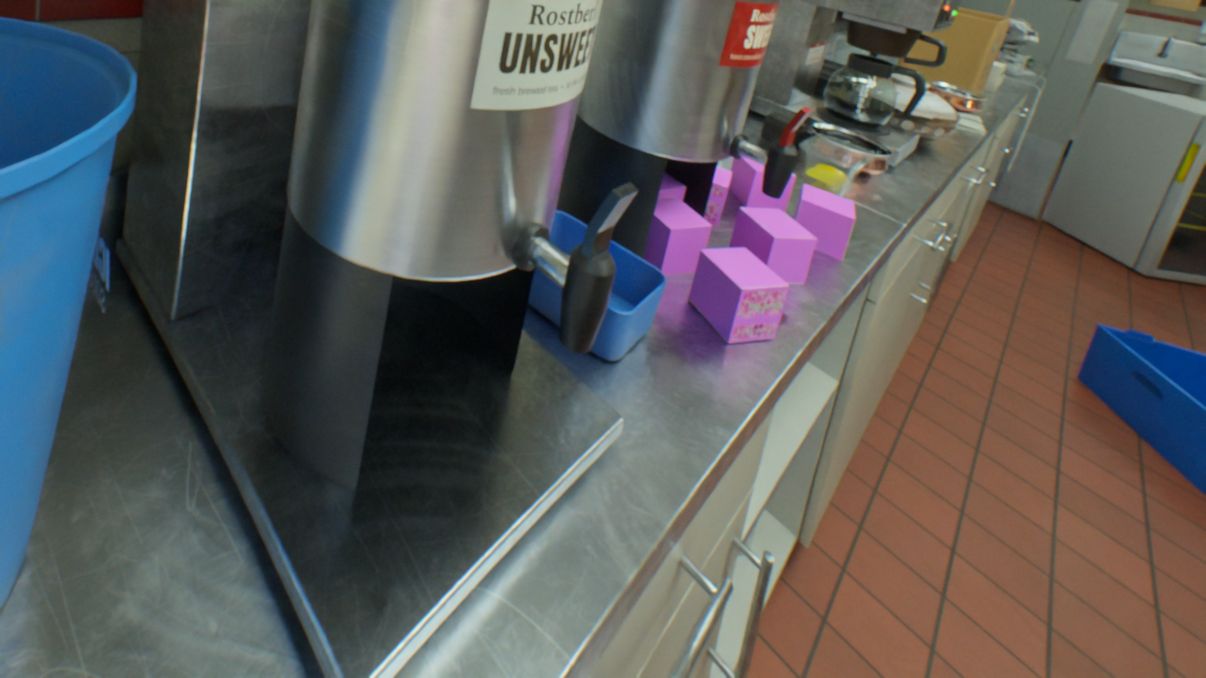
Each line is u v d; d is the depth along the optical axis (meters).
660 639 0.674
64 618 0.439
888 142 1.528
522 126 0.458
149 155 0.675
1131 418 2.223
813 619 1.411
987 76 2.561
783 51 1.660
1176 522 1.906
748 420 0.686
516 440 0.570
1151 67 4.547
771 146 0.833
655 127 0.842
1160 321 2.943
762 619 1.386
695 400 0.695
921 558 1.598
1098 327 2.361
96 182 0.385
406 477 0.521
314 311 0.495
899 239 1.208
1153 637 1.584
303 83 0.510
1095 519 1.839
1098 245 3.499
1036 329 2.653
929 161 1.619
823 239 1.057
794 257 0.940
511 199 0.472
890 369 1.908
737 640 1.229
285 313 0.525
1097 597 1.632
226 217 0.641
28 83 0.490
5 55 0.489
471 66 0.430
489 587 0.489
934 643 1.433
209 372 0.584
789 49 1.649
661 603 0.645
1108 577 1.689
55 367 0.403
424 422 0.571
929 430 1.988
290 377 0.519
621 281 0.826
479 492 0.521
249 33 0.601
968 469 1.884
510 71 0.439
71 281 0.389
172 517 0.499
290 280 0.519
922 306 2.182
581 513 0.553
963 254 3.150
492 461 0.547
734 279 0.793
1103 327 2.351
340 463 0.502
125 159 0.775
